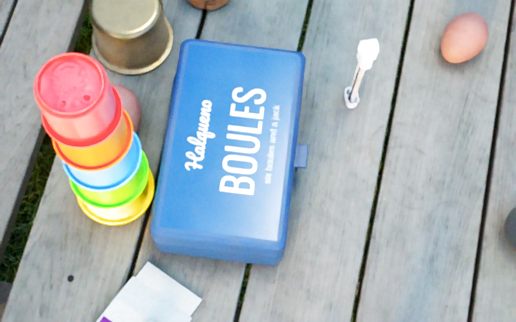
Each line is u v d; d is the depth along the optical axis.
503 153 1.108
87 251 1.045
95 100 0.743
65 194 1.070
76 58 0.762
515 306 1.038
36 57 1.466
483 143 1.112
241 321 1.020
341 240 1.059
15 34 1.480
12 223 1.387
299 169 1.091
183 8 1.168
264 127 1.010
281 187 0.984
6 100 1.436
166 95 1.122
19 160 1.399
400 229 1.067
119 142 0.849
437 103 1.130
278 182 0.986
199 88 1.025
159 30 1.081
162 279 1.032
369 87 1.135
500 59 1.156
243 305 1.028
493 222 1.074
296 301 1.031
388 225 1.068
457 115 1.125
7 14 1.494
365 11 1.175
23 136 1.414
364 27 1.166
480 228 1.096
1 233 1.355
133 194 0.999
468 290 1.043
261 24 1.163
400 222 1.070
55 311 1.018
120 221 1.054
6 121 1.422
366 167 1.095
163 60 1.135
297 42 1.156
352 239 1.060
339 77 1.138
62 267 1.037
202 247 0.986
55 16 1.495
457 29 1.109
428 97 1.133
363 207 1.075
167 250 1.025
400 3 1.181
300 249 1.054
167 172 0.986
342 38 1.159
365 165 1.095
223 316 1.022
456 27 1.111
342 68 1.143
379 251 1.056
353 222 1.068
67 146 0.801
